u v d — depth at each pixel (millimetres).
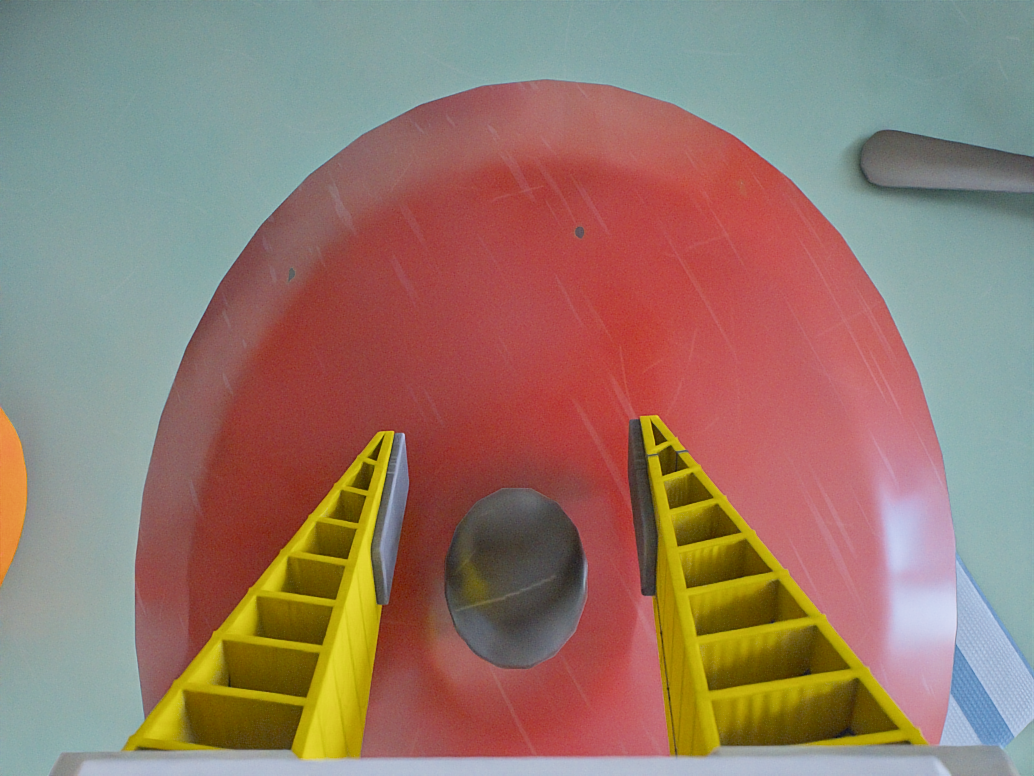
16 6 334
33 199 336
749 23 328
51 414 339
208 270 336
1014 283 329
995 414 330
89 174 336
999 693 331
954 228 329
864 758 73
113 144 335
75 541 340
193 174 335
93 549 340
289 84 333
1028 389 330
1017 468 331
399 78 332
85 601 340
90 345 337
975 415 330
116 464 339
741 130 329
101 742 342
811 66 328
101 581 340
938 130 328
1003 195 328
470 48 331
